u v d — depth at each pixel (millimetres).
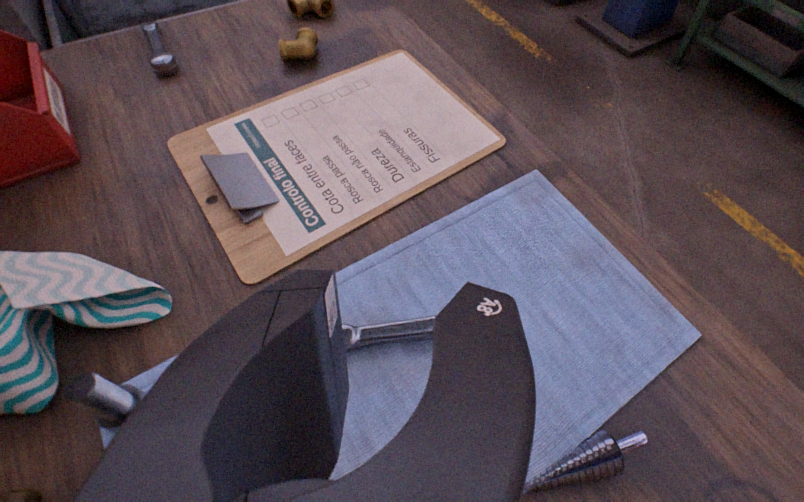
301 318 118
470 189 493
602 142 1874
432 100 575
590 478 317
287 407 121
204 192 461
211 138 508
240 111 538
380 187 481
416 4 2443
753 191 1765
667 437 352
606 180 1743
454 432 87
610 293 423
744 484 335
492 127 552
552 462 333
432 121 550
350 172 491
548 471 321
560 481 315
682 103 2078
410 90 584
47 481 303
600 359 384
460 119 556
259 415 108
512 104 1981
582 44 2319
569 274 433
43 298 328
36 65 472
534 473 327
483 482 79
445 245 443
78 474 308
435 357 106
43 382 324
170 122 523
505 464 82
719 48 2077
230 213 447
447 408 92
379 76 597
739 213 1689
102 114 523
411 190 482
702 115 2035
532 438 90
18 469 305
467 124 552
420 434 87
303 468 135
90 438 322
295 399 123
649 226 1620
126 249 418
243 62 601
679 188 1745
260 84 576
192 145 499
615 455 320
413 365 369
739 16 2113
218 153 495
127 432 84
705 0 1994
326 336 138
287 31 652
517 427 90
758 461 345
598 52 2285
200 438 83
